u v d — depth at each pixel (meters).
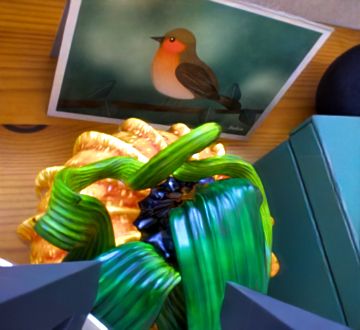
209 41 0.227
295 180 0.228
